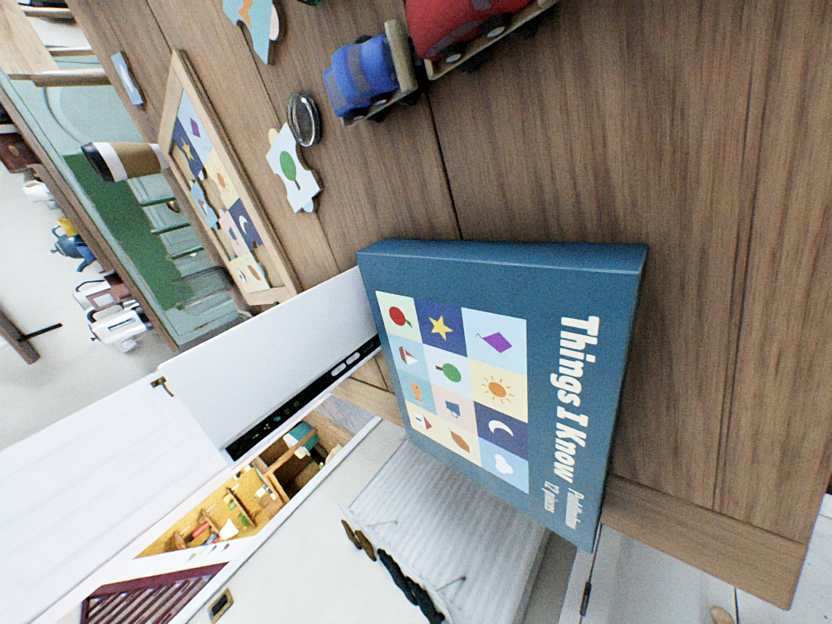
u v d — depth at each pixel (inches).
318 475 66.04
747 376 5.79
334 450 140.08
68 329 63.08
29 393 59.55
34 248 59.50
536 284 5.98
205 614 47.72
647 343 6.69
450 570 39.22
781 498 6.38
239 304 28.52
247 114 12.79
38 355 59.57
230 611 47.03
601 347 5.71
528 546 39.03
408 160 8.55
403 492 51.42
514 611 34.02
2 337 53.22
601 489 7.40
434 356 9.31
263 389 8.84
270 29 9.33
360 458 67.47
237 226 18.31
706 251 5.35
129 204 26.64
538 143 6.27
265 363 8.99
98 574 63.50
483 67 6.28
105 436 63.58
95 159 19.18
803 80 3.95
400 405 12.44
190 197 21.59
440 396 10.14
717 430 6.58
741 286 5.26
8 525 54.69
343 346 10.78
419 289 8.32
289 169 12.19
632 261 5.14
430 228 9.18
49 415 61.51
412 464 56.28
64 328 62.67
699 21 4.27
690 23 4.33
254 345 8.88
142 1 14.10
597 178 5.89
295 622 43.15
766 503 6.62
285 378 9.30
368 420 102.16
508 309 6.69
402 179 9.00
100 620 98.11
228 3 10.01
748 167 4.59
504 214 7.45
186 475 73.47
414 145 8.20
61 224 52.15
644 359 6.89
